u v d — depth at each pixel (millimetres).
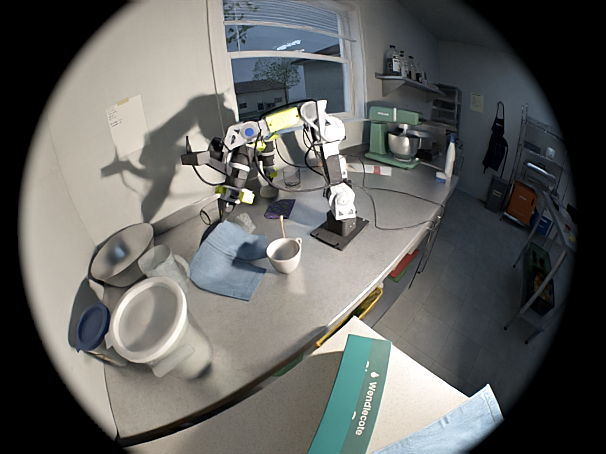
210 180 849
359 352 247
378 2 850
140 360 189
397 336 1114
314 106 418
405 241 598
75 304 292
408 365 269
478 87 1608
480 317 1024
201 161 369
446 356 897
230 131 426
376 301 1023
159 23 362
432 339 1027
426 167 1130
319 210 793
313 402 245
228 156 471
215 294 500
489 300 1105
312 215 768
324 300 465
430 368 870
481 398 158
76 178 428
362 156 1331
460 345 920
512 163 1684
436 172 1059
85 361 214
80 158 415
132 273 477
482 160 2118
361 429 155
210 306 468
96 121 409
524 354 593
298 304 463
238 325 423
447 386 211
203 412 262
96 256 493
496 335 850
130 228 633
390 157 1187
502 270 1288
